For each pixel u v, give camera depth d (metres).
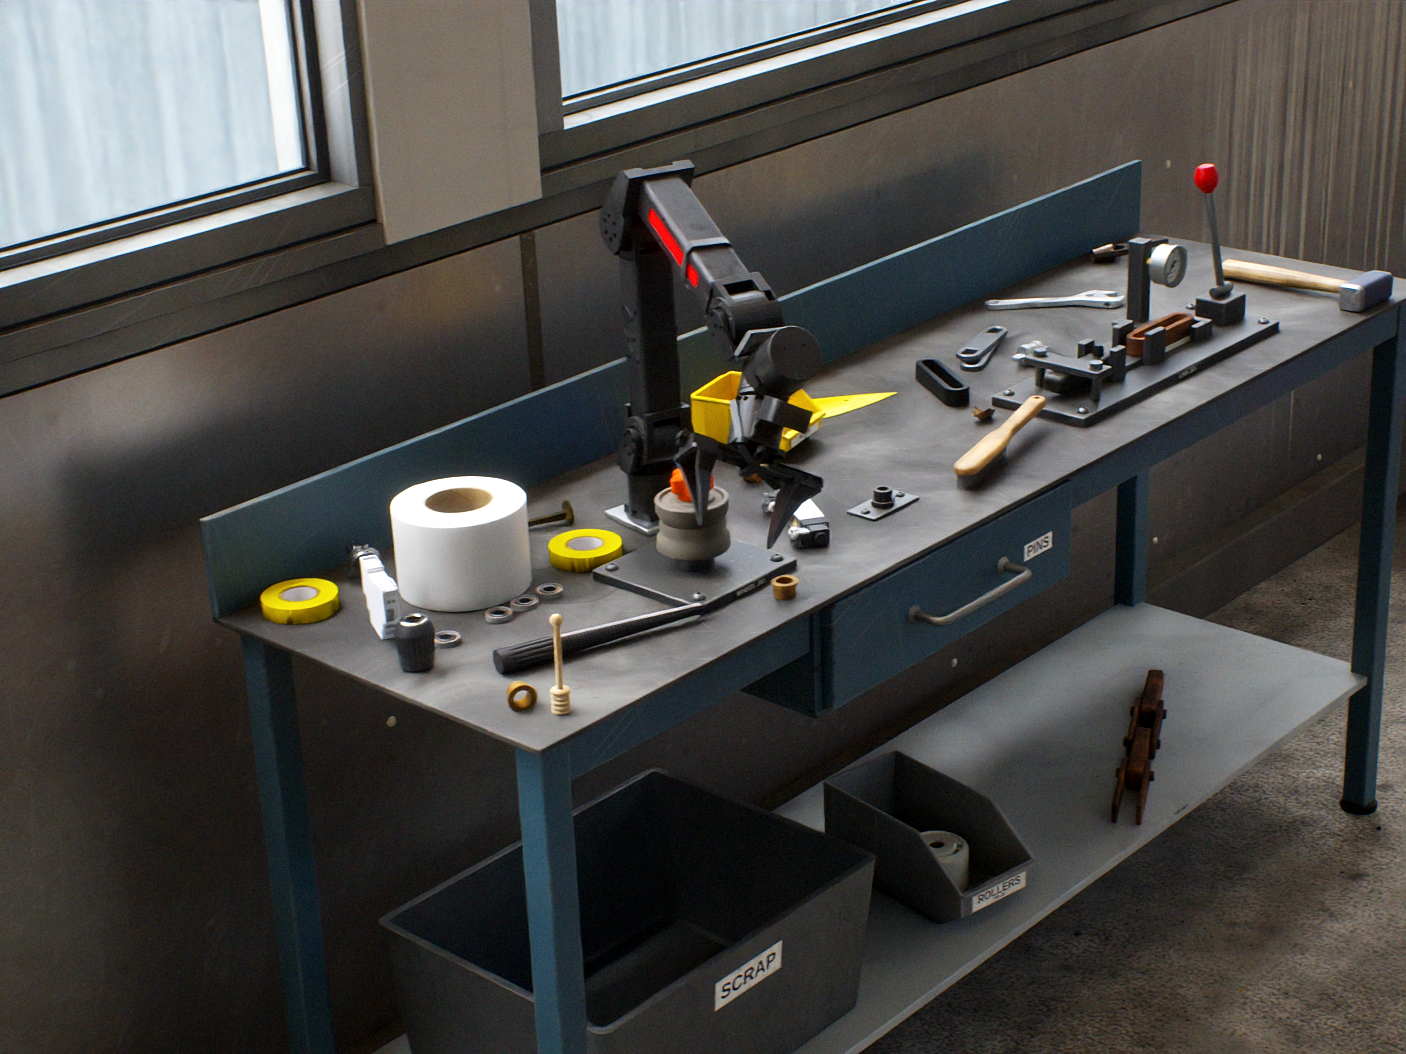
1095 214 3.976
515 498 2.819
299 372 3.003
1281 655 4.079
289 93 3.082
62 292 2.729
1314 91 4.731
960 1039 3.541
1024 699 3.964
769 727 3.898
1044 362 3.333
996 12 3.909
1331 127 4.815
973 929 3.344
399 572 2.821
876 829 3.404
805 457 3.197
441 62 3.046
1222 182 4.555
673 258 2.763
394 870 3.333
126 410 2.826
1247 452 4.877
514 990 2.854
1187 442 3.367
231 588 2.803
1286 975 3.664
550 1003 2.636
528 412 3.098
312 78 2.990
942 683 4.246
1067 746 3.813
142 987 3.049
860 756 4.059
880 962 3.277
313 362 3.016
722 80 3.481
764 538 2.955
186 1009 3.112
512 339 3.263
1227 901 3.856
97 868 2.952
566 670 2.643
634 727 2.617
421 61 3.022
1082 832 3.571
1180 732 3.843
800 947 3.026
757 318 2.668
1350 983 3.641
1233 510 4.890
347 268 3.019
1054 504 3.111
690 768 3.770
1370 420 3.844
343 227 3.006
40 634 2.810
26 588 2.782
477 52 3.087
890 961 3.279
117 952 3.006
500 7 3.099
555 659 2.530
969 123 3.920
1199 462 4.741
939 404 3.362
